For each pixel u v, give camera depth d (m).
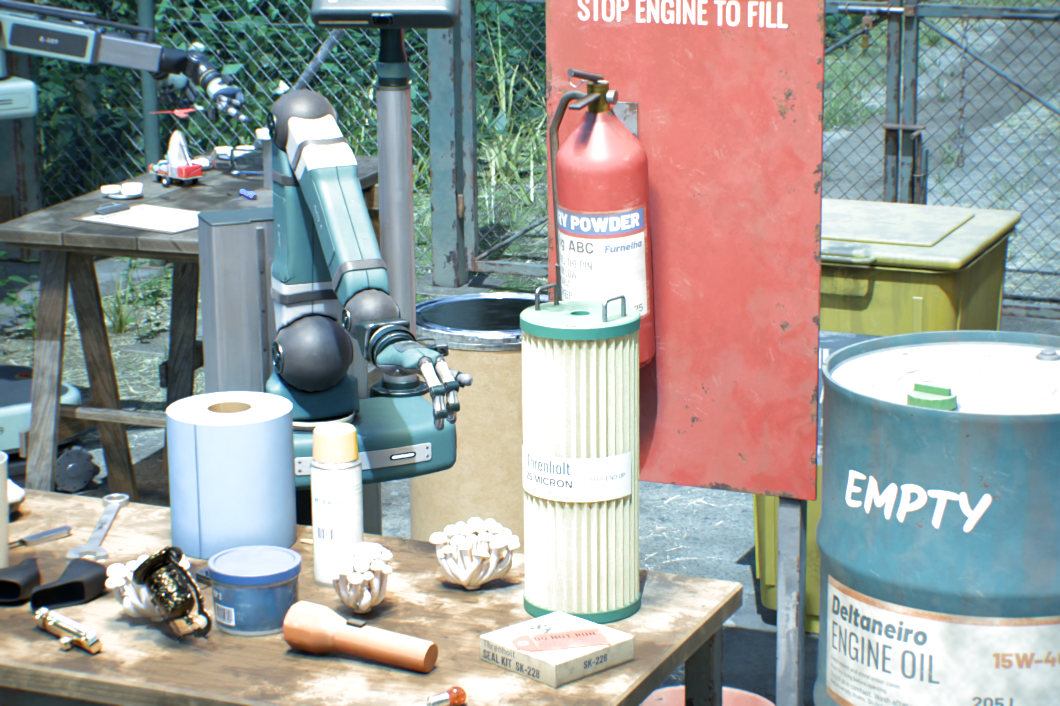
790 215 4.174
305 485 3.593
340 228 3.410
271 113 3.545
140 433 7.023
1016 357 4.270
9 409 6.310
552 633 2.936
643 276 4.186
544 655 2.870
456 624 3.059
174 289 6.617
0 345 8.062
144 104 9.041
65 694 2.926
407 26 3.630
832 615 4.120
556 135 4.205
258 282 3.701
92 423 6.257
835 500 4.073
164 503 6.378
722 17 4.143
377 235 6.586
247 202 6.060
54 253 5.965
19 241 5.760
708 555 5.930
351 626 2.933
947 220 5.333
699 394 4.318
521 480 5.454
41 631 3.050
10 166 9.215
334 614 2.952
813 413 4.240
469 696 2.829
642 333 4.214
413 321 3.801
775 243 4.197
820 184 4.141
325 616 2.943
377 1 3.618
